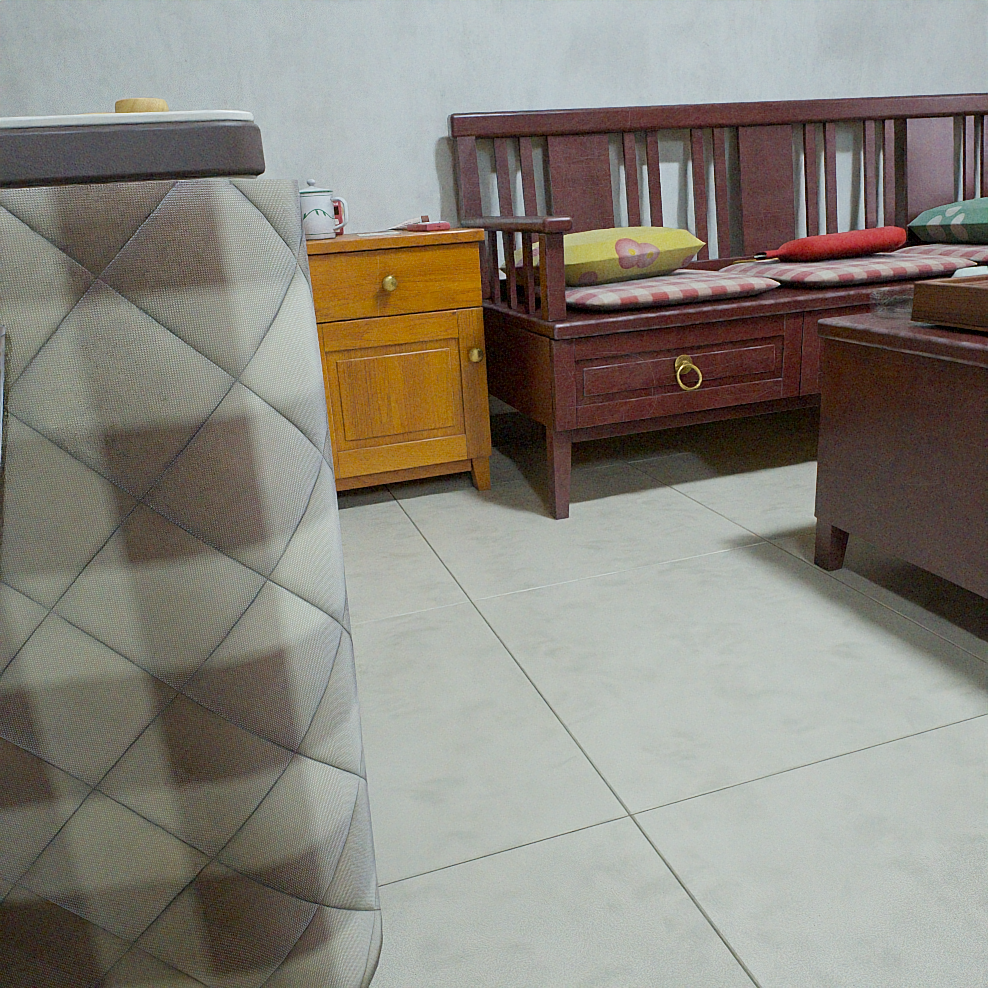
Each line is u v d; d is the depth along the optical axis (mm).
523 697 1224
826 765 1040
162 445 521
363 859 696
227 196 515
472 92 2186
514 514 1931
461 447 2023
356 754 679
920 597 1433
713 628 1378
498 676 1282
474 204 2160
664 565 1620
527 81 2219
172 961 630
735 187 2478
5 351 494
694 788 1016
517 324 1913
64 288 491
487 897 878
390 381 1930
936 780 1002
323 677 621
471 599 1536
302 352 571
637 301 1801
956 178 2698
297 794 616
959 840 911
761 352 1893
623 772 1052
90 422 510
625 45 2270
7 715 558
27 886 597
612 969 787
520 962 801
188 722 575
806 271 1993
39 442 511
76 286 492
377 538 1844
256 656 576
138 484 525
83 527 530
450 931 840
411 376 1941
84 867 600
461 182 2144
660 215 2323
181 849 603
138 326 501
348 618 669
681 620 1410
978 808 954
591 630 1398
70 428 510
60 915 608
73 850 595
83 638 551
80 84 1926
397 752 1120
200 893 614
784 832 938
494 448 2450
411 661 1340
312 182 1860
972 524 1224
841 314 1926
